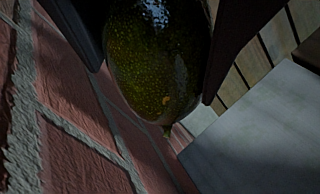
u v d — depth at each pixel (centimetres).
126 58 8.1
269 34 75.9
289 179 16.3
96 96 23.7
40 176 9.4
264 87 20.0
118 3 7.4
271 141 18.0
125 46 7.9
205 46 8.1
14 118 10.7
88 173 12.4
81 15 8.3
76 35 8.4
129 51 7.9
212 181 19.9
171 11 7.2
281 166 16.9
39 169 9.6
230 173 19.1
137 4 7.2
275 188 16.6
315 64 18.1
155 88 8.5
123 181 15.0
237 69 81.4
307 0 72.8
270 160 17.5
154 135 33.2
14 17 20.6
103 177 13.3
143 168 19.8
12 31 17.9
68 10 7.7
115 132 20.6
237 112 20.8
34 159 9.8
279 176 16.8
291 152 16.8
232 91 85.6
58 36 28.9
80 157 12.9
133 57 8.0
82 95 20.5
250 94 20.6
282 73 19.5
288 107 18.1
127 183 15.3
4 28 17.1
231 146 20.0
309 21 77.0
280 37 77.8
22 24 21.0
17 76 13.6
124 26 7.6
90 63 9.6
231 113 21.2
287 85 18.8
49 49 22.2
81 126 15.8
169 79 8.2
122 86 9.0
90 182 11.9
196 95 9.0
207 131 22.1
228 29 5.8
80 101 19.0
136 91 8.8
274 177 16.9
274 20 73.9
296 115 17.5
